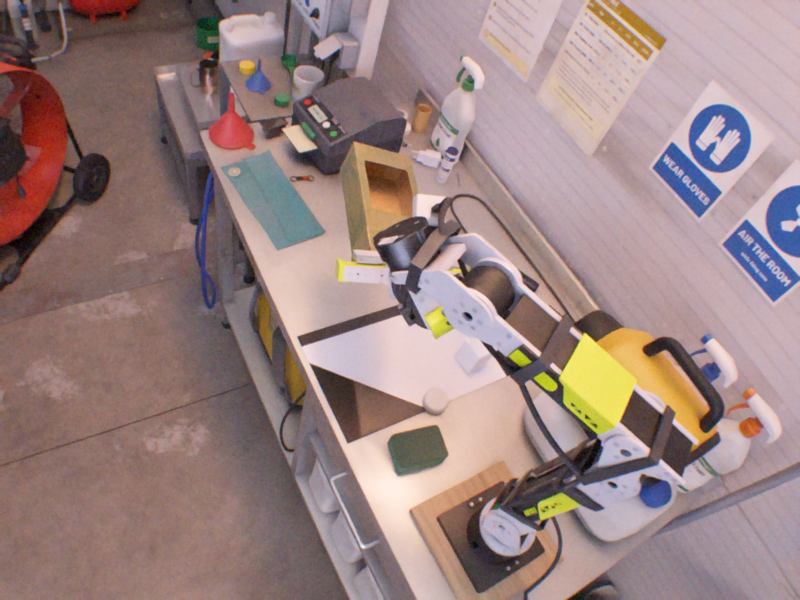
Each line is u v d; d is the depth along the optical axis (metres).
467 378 1.071
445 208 0.553
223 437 1.757
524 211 1.355
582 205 1.182
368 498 0.889
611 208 1.114
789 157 0.766
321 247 1.181
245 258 2.035
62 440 1.611
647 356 0.814
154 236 2.156
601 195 1.127
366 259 0.654
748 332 0.910
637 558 1.307
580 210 1.191
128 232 2.136
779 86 0.746
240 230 1.169
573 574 0.889
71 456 1.591
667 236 1.012
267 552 1.582
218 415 1.796
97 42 2.836
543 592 0.860
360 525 1.222
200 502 1.618
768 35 0.735
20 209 1.941
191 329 1.957
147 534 1.523
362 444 0.943
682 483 0.493
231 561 1.541
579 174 1.164
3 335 1.751
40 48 2.702
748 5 0.745
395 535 0.864
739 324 0.922
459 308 0.523
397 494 0.905
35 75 1.682
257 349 1.788
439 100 1.533
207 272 2.083
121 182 2.279
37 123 1.792
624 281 1.136
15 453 1.545
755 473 0.957
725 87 0.825
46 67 2.618
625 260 1.119
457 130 1.355
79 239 2.059
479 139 1.428
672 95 0.915
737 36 0.778
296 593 1.533
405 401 1.009
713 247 0.931
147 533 1.524
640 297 1.109
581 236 1.210
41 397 1.669
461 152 1.461
